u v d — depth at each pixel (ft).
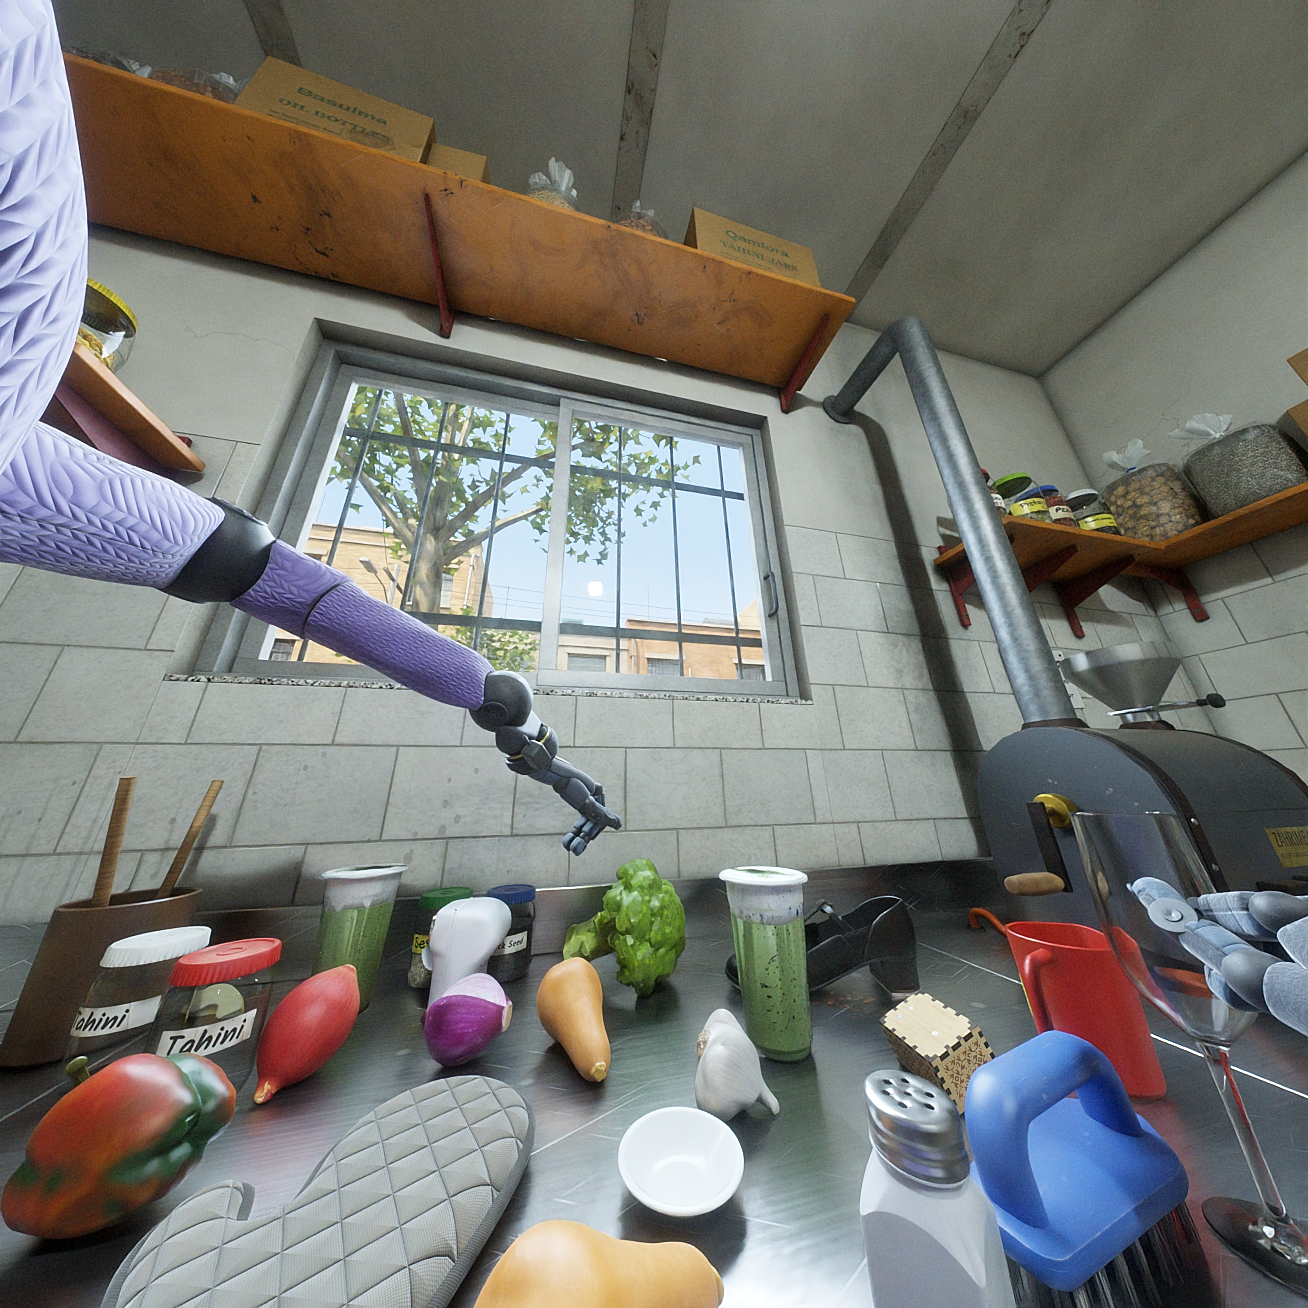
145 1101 0.805
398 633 1.332
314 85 2.796
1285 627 3.677
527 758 1.307
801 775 2.797
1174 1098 1.040
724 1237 0.735
